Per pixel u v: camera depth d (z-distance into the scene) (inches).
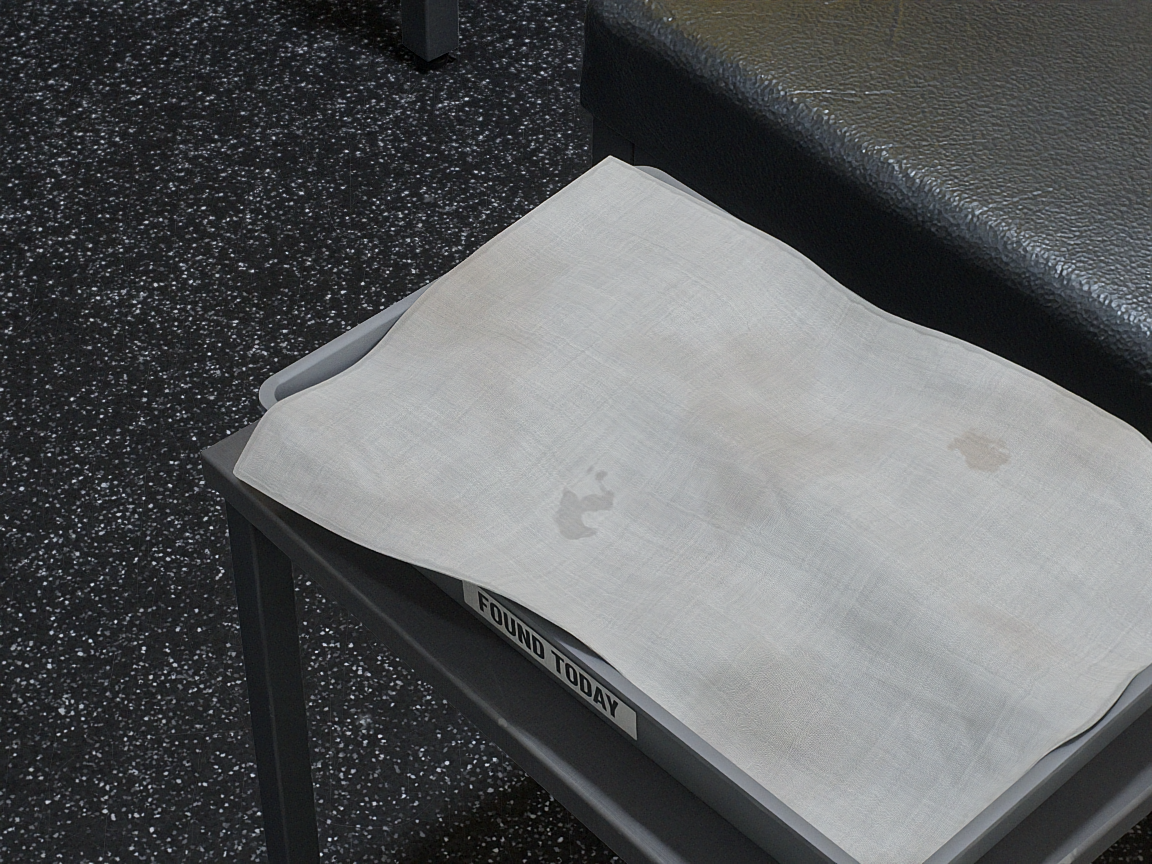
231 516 51.79
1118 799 44.54
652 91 59.49
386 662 69.36
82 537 72.69
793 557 46.37
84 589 71.17
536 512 47.68
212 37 91.57
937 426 49.34
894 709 44.81
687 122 59.02
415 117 88.13
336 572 48.33
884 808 44.00
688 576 46.38
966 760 43.96
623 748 45.22
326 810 65.53
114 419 76.41
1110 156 54.91
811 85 56.78
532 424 48.45
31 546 72.38
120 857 64.27
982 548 46.77
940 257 54.07
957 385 49.83
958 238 53.54
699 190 60.66
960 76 57.01
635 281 51.62
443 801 65.82
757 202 58.45
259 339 79.25
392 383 49.57
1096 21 58.90
